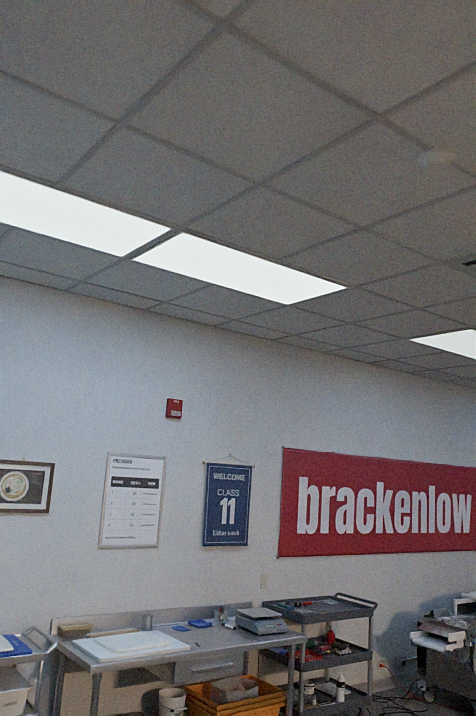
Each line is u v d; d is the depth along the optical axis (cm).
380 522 569.7
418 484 609.8
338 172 227.2
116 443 419.0
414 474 607.8
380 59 165.1
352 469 554.9
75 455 400.5
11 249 335.0
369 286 356.9
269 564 487.1
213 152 219.0
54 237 310.0
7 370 380.2
